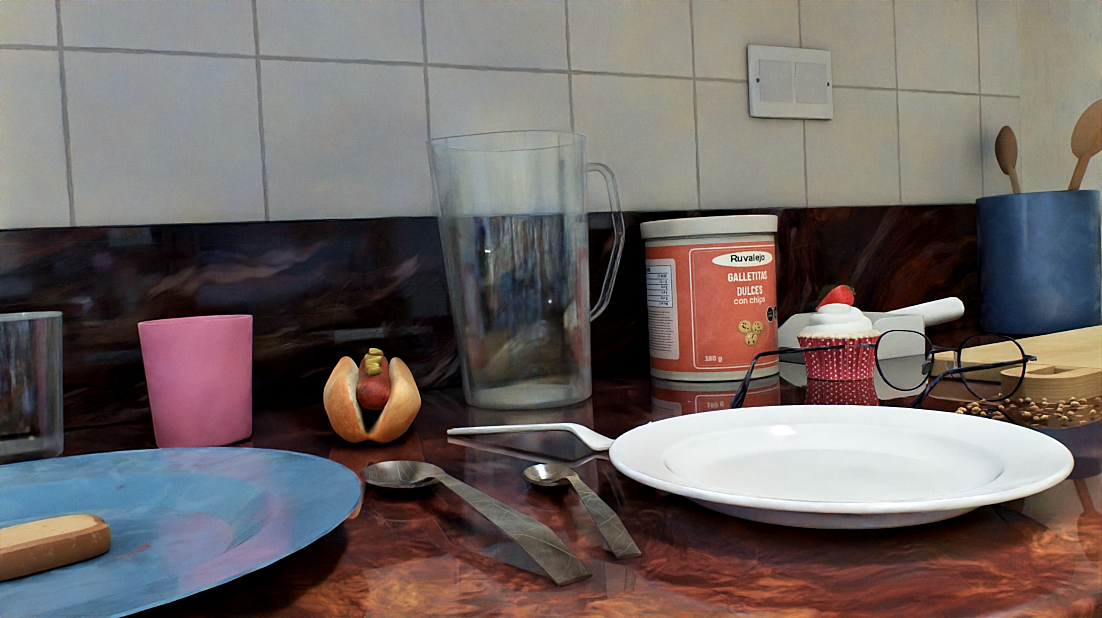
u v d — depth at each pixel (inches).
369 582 12.26
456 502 16.19
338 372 23.46
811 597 10.93
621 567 12.36
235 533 14.02
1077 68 47.61
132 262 26.96
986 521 13.47
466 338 31.76
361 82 30.34
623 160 34.92
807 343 28.79
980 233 39.55
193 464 17.15
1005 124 44.58
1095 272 37.25
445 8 31.58
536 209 33.34
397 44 30.85
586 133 34.18
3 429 25.58
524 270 32.68
